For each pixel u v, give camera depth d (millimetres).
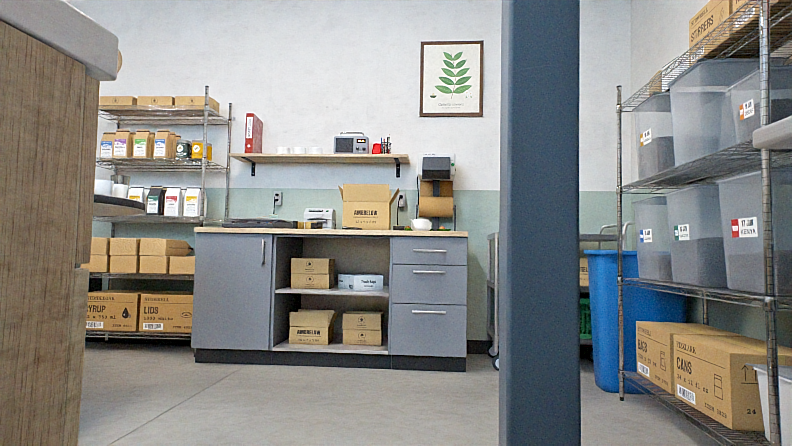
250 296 3269
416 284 3187
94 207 2070
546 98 294
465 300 3156
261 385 2799
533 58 296
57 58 376
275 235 3301
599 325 2835
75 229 395
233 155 3775
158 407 2392
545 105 294
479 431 2140
